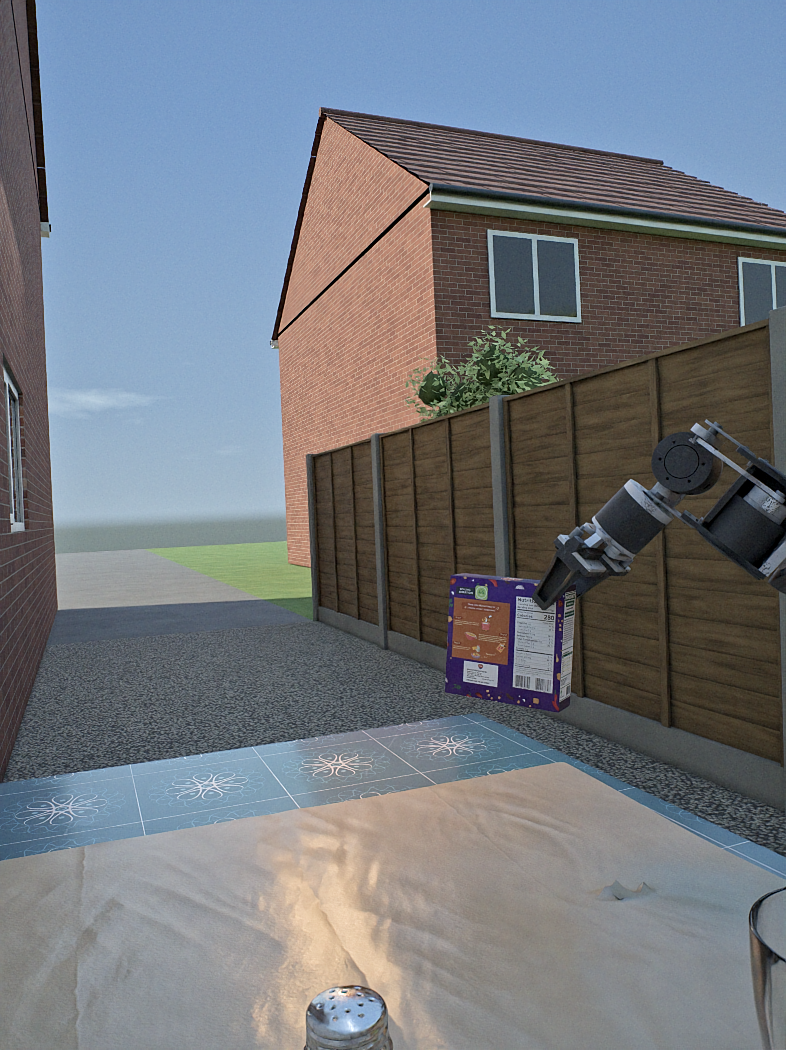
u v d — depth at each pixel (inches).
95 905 26.40
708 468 28.18
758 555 28.07
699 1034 18.64
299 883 27.50
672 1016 19.38
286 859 29.49
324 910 25.54
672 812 32.38
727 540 28.06
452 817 32.85
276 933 24.18
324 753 42.61
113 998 21.11
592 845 29.54
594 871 27.42
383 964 22.25
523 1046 18.57
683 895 25.42
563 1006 20.02
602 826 31.24
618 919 24.09
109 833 32.69
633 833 30.43
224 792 37.14
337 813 33.86
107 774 40.45
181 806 35.52
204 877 28.25
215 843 31.21
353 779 38.24
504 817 32.61
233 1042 19.16
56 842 31.93
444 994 20.73
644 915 24.26
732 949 22.18
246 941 23.82
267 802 35.61
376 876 27.79
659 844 29.33
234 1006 20.61
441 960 22.37
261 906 25.93
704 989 20.37
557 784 36.21
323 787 37.29
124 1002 20.92
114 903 26.51
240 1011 20.39
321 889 26.98
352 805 34.73
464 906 25.41
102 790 38.04
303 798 35.94
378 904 25.75
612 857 28.45
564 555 29.28
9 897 27.18
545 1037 18.86
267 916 25.25
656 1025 19.08
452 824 32.11
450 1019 19.66
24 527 222.16
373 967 22.15
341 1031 14.67
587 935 23.30
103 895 27.10
